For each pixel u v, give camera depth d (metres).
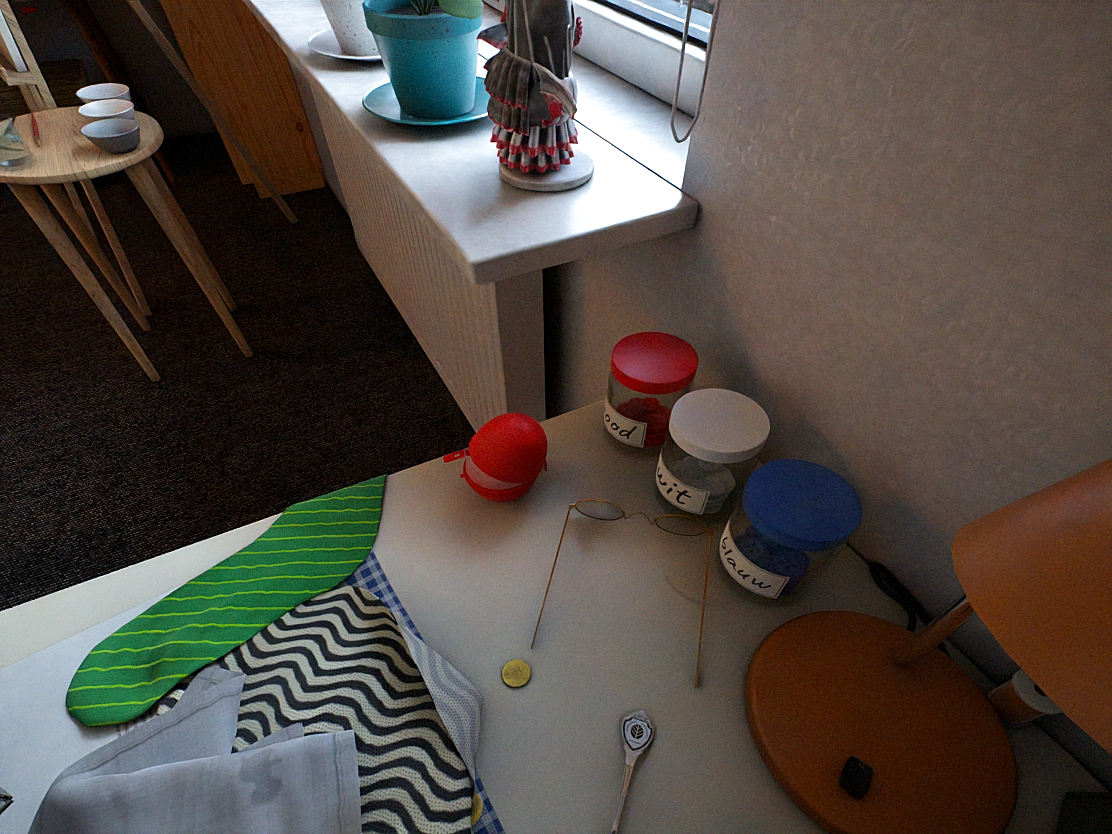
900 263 0.367
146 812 0.356
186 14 1.986
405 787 0.364
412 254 1.097
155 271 2.089
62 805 0.362
